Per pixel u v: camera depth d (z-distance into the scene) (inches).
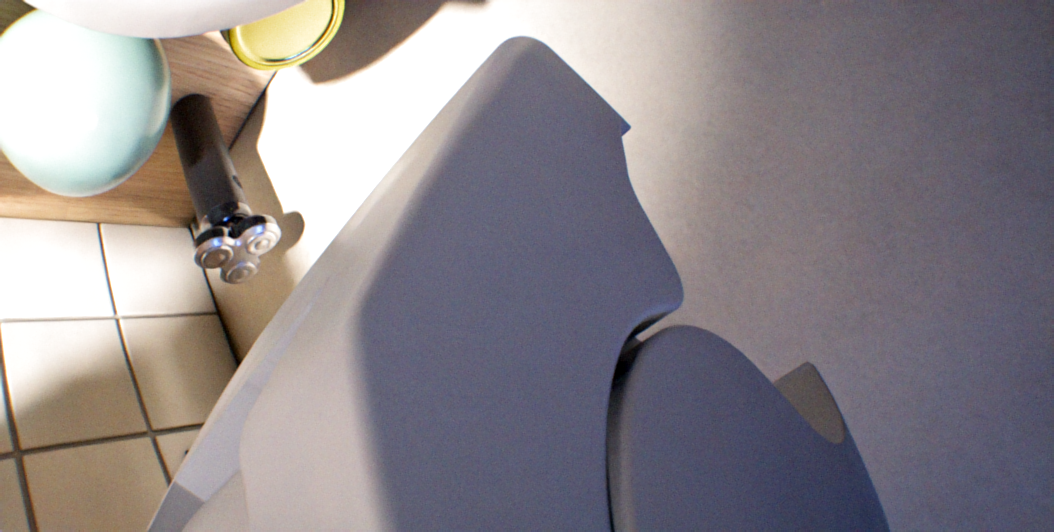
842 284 7.92
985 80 6.37
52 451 9.98
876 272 7.59
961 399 6.60
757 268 8.74
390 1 13.44
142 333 14.53
